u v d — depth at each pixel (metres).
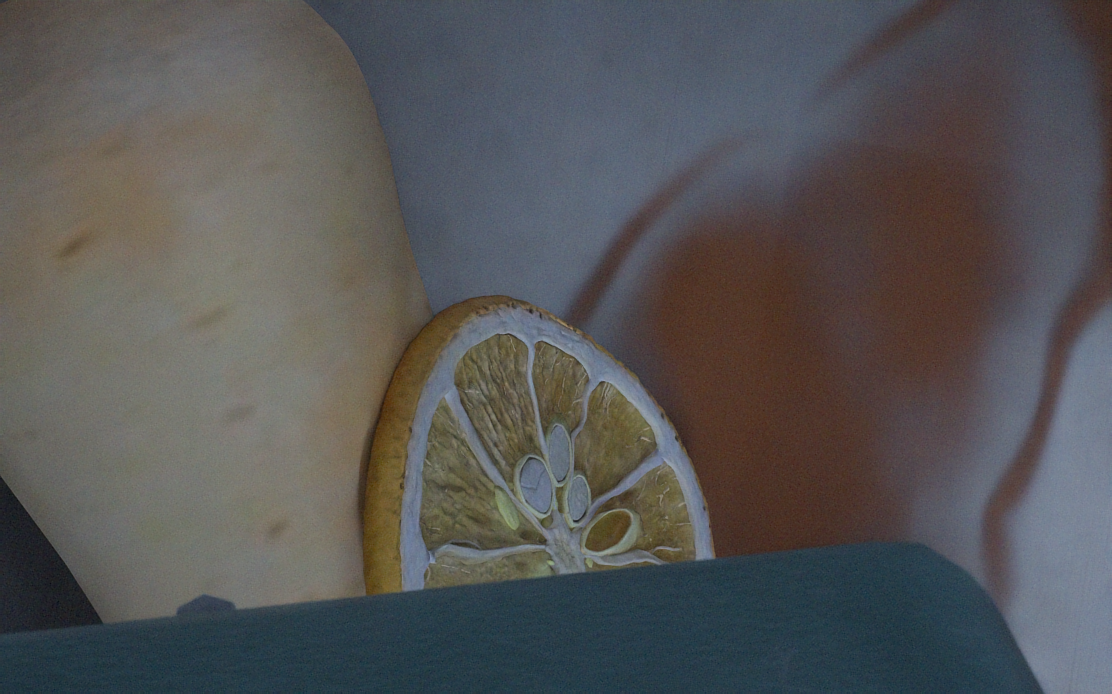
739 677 0.052
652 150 0.213
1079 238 0.214
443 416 0.178
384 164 0.184
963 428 0.210
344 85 0.181
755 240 0.212
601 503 0.194
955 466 0.211
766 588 0.058
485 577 0.179
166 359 0.168
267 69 0.173
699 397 0.210
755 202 0.213
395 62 0.213
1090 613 0.210
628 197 0.212
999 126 0.215
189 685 0.056
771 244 0.212
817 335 0.211
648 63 0.214
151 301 0.168
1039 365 0.212
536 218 0.212
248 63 0.173
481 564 0.179
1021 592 0.210
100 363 0.168
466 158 0.212
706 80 0.214
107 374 0.169
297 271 0.172
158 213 0.167
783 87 0.214
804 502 0.209
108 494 0.173
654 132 0.213
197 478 0.170
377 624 0.058
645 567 0.061
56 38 0.172
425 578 0.173
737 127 0.214
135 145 0.167
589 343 0.196
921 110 0.214
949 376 0.211
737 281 0.211
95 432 0.171
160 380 0.169
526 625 0.057
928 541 0.210
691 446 0.209
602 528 0.195
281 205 0.171
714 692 0.052
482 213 0.212
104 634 0.060
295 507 0.171
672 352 0.210
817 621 0.055
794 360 0.211
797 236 0.212
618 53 0.214
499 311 0.186
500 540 0.182
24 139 0.167
